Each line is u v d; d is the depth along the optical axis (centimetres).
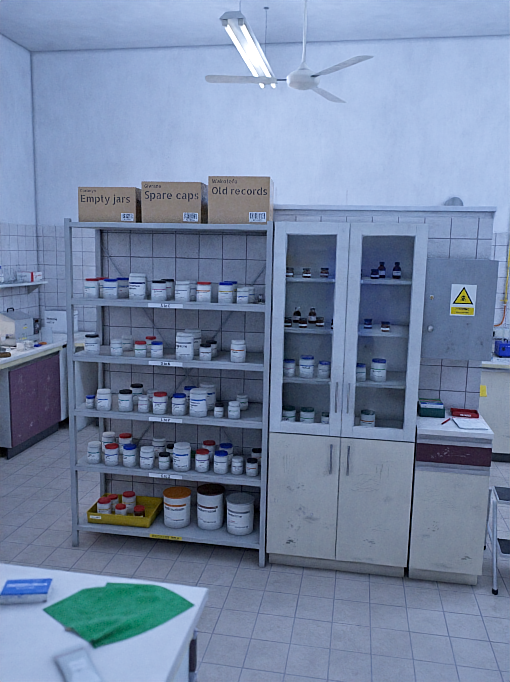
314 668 267.7
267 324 330.1
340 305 321.8
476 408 361.4
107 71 615.6
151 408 367.2
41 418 559.9
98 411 355.0
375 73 572.5
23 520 405.0
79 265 650.8
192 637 165.8
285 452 339.0
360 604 317.1
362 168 587.2
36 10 515.0
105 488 409.4
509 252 571.8
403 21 521.5
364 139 582.9
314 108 586.6
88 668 132.1
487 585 337.9
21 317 561.8
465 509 326.4
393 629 296.7
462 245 349.2
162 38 577.1
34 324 579.8
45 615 153.1
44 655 138.2
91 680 129.0
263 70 487.7
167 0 488.1
